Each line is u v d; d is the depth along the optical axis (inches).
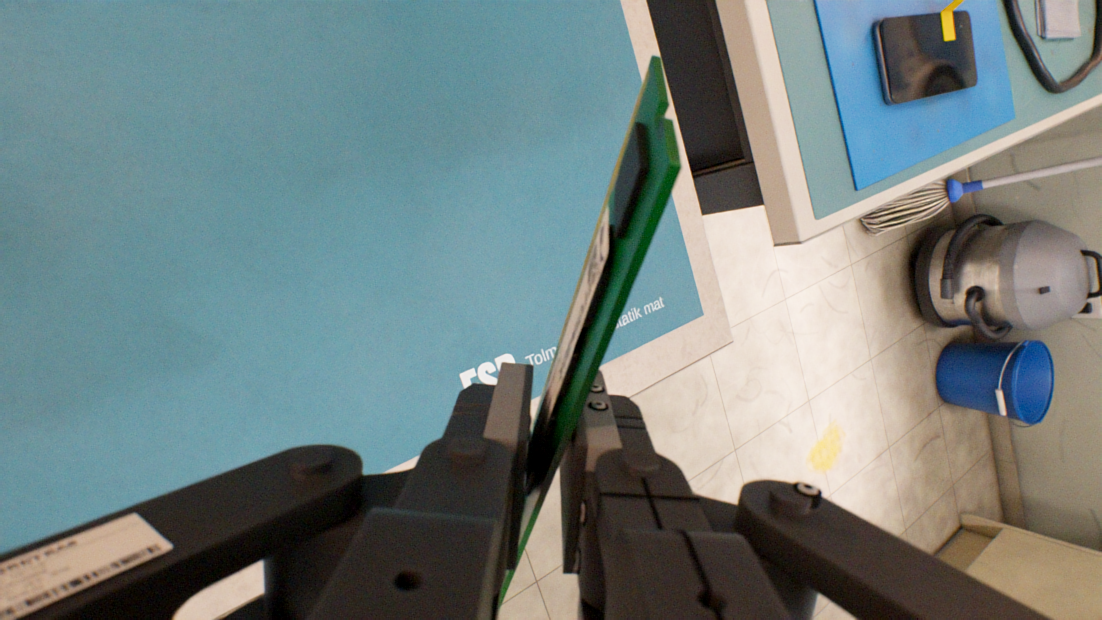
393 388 12.48
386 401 12.41
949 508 86.11
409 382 12.65
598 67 14.88
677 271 16.27
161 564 2.05
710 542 2.18
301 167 11.51
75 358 9.82
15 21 9.34
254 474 2.66
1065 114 27.56
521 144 13.86
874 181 19.82
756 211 64.93
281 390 11.41
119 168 10.07
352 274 12.03
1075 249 65.89
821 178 18.63
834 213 19.10
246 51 11.00
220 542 2.20
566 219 14.50
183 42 10.50
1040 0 25.66
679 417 59.97
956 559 82.76
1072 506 85.46
